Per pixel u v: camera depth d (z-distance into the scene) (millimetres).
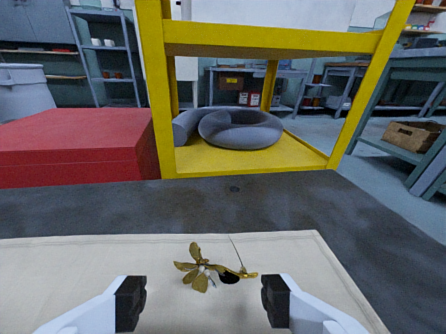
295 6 309
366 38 318
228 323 109
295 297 79
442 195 1217
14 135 424
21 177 384
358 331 61
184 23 268
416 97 3784
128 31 2494
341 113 3445
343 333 60
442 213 1061
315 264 143
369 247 159
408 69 1278
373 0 2748
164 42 277
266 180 249
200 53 483
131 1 2339
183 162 454
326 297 123
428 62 1140
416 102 3791
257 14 305
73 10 1945
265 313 114
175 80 725
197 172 415
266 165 452
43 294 119
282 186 238
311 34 302
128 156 397
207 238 162
